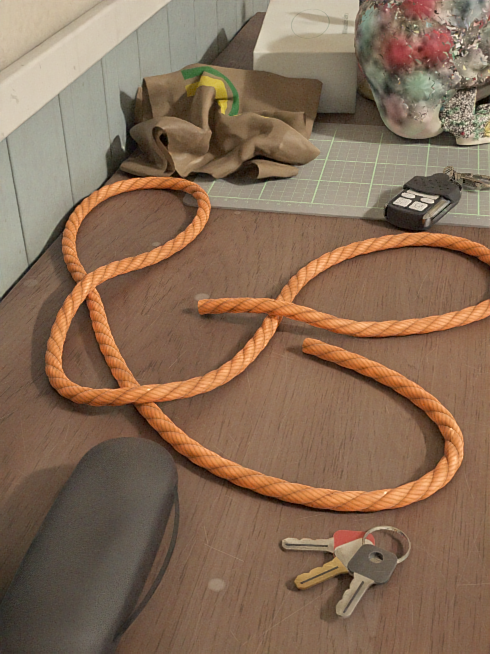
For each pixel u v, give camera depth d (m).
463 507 0.525
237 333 0.677
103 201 0.868
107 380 0.633
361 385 0.622
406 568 0.488
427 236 0.773
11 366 0.649
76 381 0.633
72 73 0.794
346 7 1.156
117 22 0.877
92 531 0.460
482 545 0.500
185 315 0.699
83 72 0.817
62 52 0.770
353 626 0.458
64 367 0.647
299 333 0.676
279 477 0.549
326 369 0.638
